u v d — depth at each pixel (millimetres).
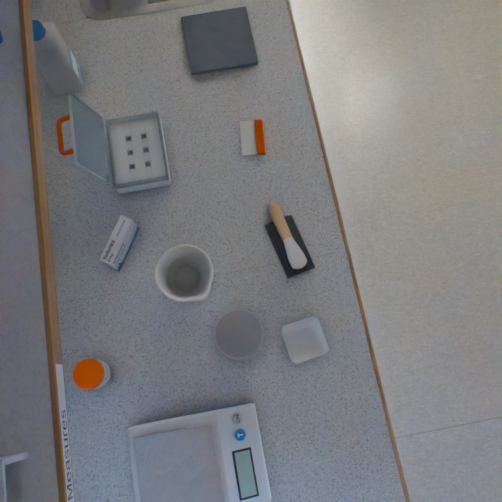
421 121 2110
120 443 954
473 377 1850
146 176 1053
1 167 555
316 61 2185
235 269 1036
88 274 1036
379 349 1877
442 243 1977
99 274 1036
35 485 474
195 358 992
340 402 969
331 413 964
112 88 1143
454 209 2012
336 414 964
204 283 1002
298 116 1122
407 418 1816
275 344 998
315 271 1034
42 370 500
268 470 940
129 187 1050
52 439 484
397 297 1925
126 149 1068
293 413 965
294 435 955
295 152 1100
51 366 500
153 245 1050
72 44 1173
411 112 2120
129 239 1023
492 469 1771
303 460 944
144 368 988
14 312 515
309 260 1036
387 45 2202
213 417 917
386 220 2002
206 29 1165
